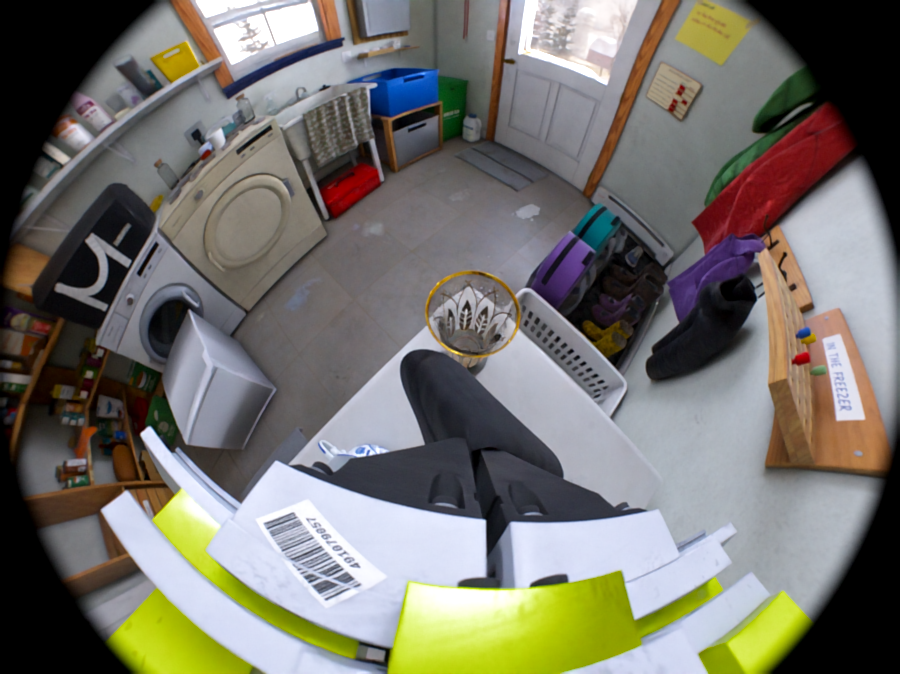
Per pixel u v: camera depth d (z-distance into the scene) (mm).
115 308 320
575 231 1151
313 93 890
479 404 125
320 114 779
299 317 1323
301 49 451
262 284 1289
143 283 448
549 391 379
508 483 67
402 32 689
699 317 488
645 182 1123
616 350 1065
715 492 209
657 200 1148
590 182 1495
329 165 1615
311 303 1347
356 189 1461
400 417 367
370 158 1732
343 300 1351
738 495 143
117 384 603
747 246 299
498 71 1047
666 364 672
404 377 185
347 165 1714
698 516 211
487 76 1157
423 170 1662
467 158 1703
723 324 394
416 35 773
